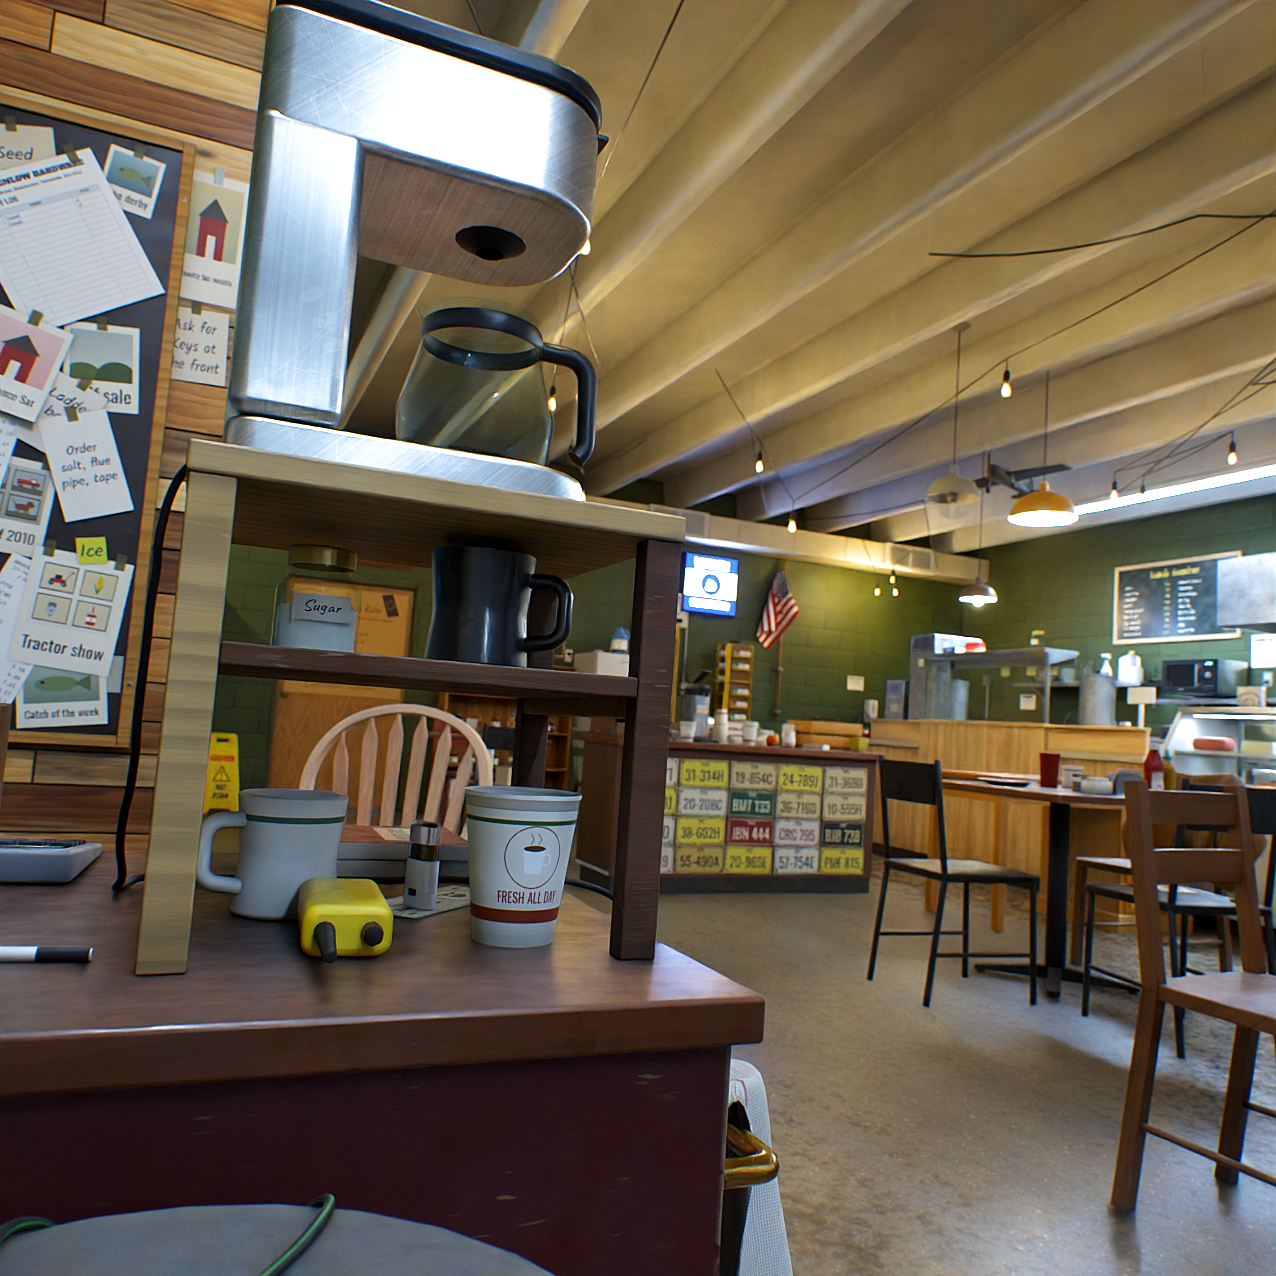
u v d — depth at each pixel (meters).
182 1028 0.513
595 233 4.975
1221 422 6.394
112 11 2.045
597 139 0.877
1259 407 6.167
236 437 0.688
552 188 0.788
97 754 1.961
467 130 0.761
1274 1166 2.289
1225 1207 2.059
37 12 1.987
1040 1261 1.789
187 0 2.104
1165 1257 1.834
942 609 11.384
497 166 0.769
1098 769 6.248
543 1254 0.596
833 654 10.767
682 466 9.420
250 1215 0.396
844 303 5.670
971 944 4.650
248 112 2.136
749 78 3.610
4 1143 0.492
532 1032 0.585
